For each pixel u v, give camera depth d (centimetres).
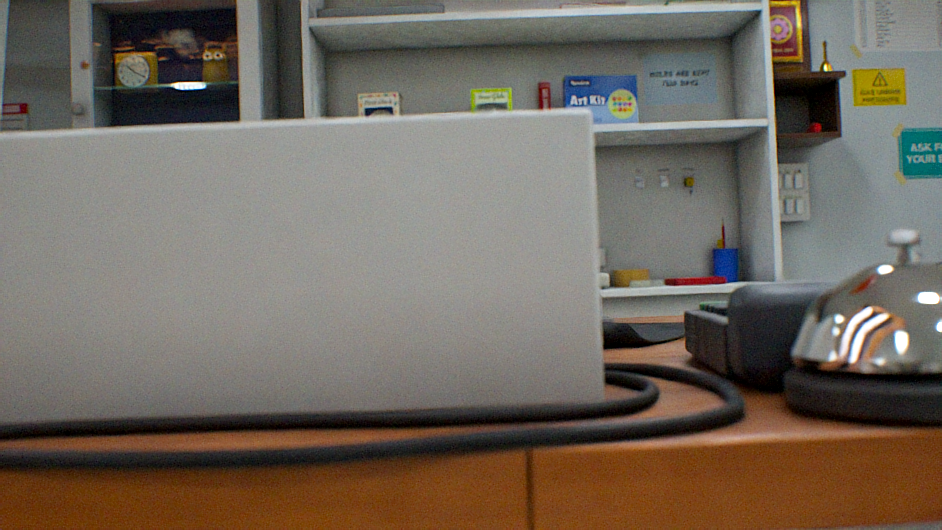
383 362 34.9
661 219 260.9
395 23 233.2
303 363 34.8
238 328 34.8
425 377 34.9
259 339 34.8
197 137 34.9
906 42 263.2
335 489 27.3
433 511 27.3
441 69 260.9
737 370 37.9
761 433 28.0
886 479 27.5
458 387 34.9
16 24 261.2
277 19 261.8
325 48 255.5
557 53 261.2
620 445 27.5
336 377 34.8
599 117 248.2
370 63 260.7
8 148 34.8
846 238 262.5
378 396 34.8
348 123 35.0
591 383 34.9
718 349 41.8
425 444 26.8
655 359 51.9
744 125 232.5
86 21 236.2
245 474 27.3
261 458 26.5
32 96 260.9
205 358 34.8
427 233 34.9
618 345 61.4
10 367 34.7
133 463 26.6
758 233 244.2
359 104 245.3
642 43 261.4
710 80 261.4
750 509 27.4
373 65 260.7
